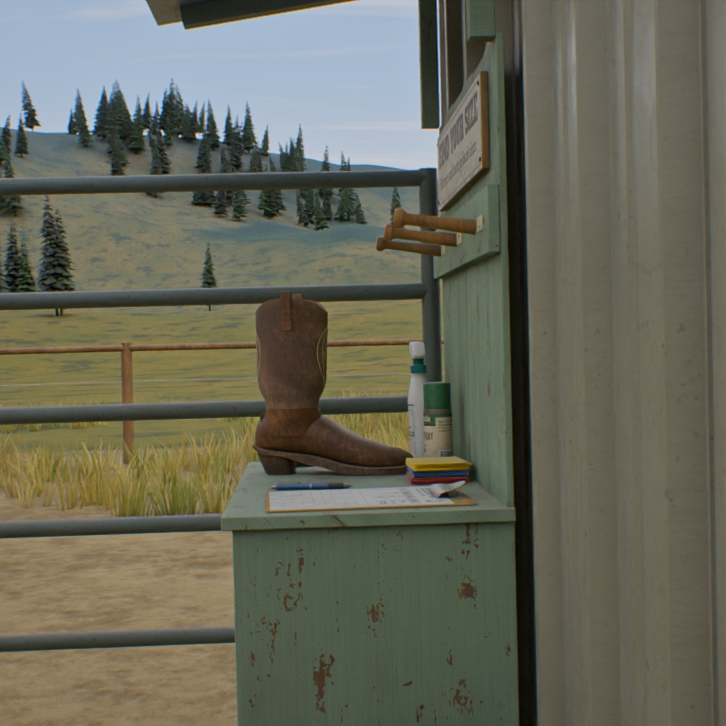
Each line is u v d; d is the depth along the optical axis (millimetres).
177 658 4475
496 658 1784
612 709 1357
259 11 2484
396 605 1775
